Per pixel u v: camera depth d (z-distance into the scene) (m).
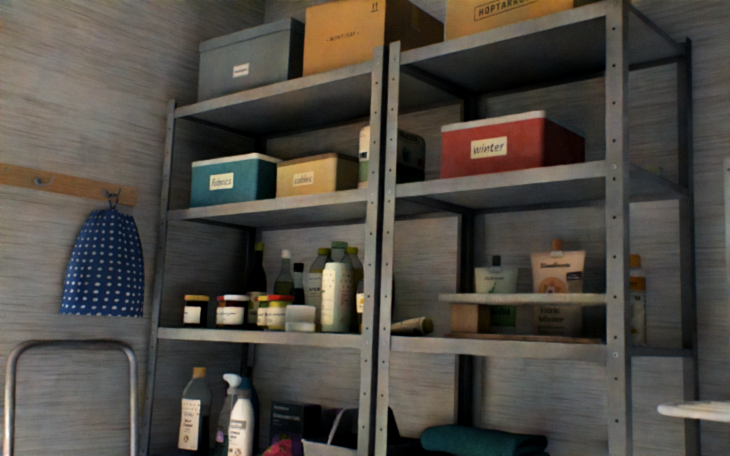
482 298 1.880
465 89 2.236
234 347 2.773
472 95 2.264
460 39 1.854
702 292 1.832
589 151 2.058
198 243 2.683
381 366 1.869
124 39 2.519
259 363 2.747
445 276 2.295
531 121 1.797
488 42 1.802
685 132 1.887
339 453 1.989
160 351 2.544
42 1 2.322
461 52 1.948
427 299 2.325
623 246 1.532
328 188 2.180
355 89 2.275
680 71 1.915
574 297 1.737
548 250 2.095
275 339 2.116
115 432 2.408
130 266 2.385
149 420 2.414
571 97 2.113
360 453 1.874
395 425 2.216
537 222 2.127
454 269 2.278
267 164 2.404
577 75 2.085
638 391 1.895
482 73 2.096
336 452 1.995
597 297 1.713
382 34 2.094
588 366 1.982
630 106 2.004
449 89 2.227
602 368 1.958
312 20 2.252
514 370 2.111
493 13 1.890
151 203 2.553
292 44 2.348
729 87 1.857
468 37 1.840
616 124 1.573
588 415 1.965
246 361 2.756
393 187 1.920
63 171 2.333
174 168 2.629
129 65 2.526
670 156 1.922
